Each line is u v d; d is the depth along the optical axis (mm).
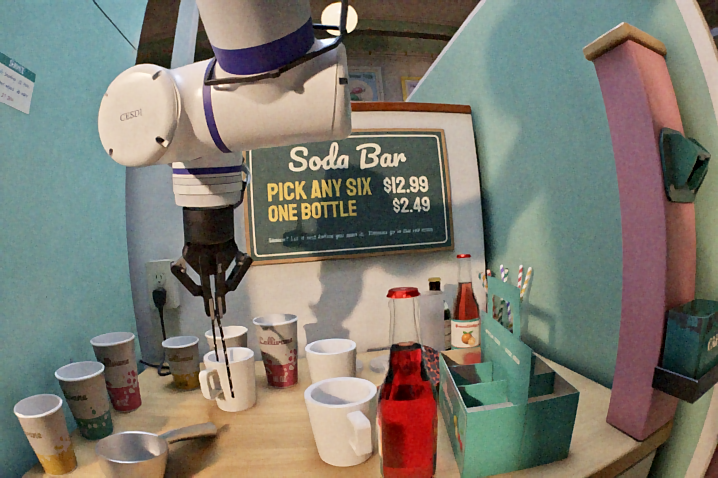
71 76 466
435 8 3296
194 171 405
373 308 873
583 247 543
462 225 897
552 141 600
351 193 849
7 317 316
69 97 473
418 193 869
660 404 282
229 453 405
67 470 278
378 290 874
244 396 541
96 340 511
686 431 268
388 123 869
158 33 2971
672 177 267
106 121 260
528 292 737
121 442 332
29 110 361
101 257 624
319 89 268
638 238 318
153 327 806
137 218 797
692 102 261
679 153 252
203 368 747
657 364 278
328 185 842
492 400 385
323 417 371
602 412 382
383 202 859
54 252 456
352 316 867
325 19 2060
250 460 391
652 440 282
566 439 311
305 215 837
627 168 325
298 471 370
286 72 251
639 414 293
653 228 293
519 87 677
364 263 868
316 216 840
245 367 542
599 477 269
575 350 564
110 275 658
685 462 250
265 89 259
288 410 544
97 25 514
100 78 578
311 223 839
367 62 3285
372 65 3292
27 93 346
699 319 221
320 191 840
